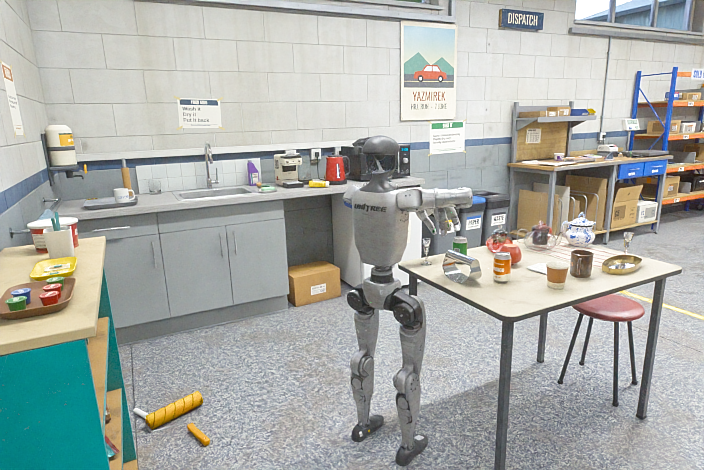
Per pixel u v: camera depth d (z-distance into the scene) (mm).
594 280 1786
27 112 2289
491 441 1983
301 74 3624
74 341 883
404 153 3675
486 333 2976
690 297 3454
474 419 2131
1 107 1781
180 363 2714
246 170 3574
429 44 4073
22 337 851
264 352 2815
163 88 3202
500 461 1681
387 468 1847
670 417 2104
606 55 5151
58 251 1335
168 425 2153
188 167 3376
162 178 3311
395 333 3014
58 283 1062
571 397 2275
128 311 2870
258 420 2170
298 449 1969
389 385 2425
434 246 4097
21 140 2051
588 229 2196
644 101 5621
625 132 5579
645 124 5723
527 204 4787
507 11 4359
